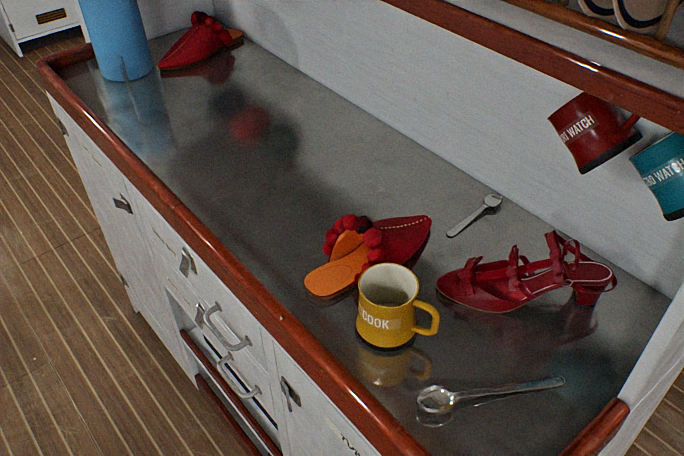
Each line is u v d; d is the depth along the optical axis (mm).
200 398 1788
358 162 1145
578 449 682
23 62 3364
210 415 1746
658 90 515
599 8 579
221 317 1101
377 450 752
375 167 1133
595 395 772
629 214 878
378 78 1195
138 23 1333
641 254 894
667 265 867
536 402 766
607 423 706
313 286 897
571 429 738
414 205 1051
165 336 1751
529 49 592
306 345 795
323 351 785
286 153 1169
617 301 886
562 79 578
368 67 1204
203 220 1029
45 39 3493
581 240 973
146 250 1375
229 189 1090
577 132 783
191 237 989
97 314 2028
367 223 879
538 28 616
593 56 570
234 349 1006
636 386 704
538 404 763
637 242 889
